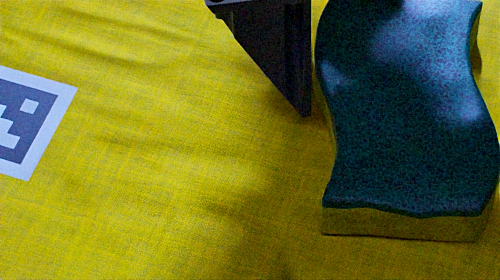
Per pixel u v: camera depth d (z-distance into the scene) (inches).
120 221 23.49
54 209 23.67
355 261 22.90
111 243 23.27
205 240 23.22
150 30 25.64
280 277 22.79
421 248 22.97
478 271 22.70
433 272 22.73
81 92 24.95
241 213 23.47
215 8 22.26
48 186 23.92
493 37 25.23
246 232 23.27
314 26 25.53
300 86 23.53
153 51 25.38
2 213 23.67
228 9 22.31
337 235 23.17
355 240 23.11
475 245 22.96
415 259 22.87
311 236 23.18
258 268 22.90
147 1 26.01
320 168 23.89
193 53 25.31
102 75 25.13
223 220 23.41
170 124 24.50
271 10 22.47
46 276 22.98
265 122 24.44
